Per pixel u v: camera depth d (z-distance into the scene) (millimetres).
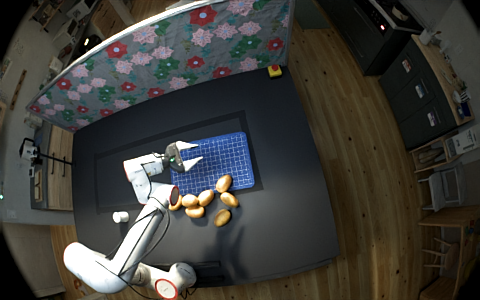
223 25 769
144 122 1124
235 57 1009
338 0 1753
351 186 1612
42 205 895
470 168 923
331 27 2135
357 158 1673
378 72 1832
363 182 1608
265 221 919
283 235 892
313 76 1938
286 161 989
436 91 1015
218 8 668
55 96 749
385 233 1446
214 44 877
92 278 305
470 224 690
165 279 645
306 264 838
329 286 1375
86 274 307
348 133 1744
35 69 1052
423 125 1283
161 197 629
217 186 932
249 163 1000
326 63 1974
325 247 853
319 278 1412
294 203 930
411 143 1509
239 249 890
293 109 1060
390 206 1511
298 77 1947
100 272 327
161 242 923
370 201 1553
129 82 950
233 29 806
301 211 916
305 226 894
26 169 949
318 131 1776
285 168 980
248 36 870
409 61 1243
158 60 872
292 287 1414
